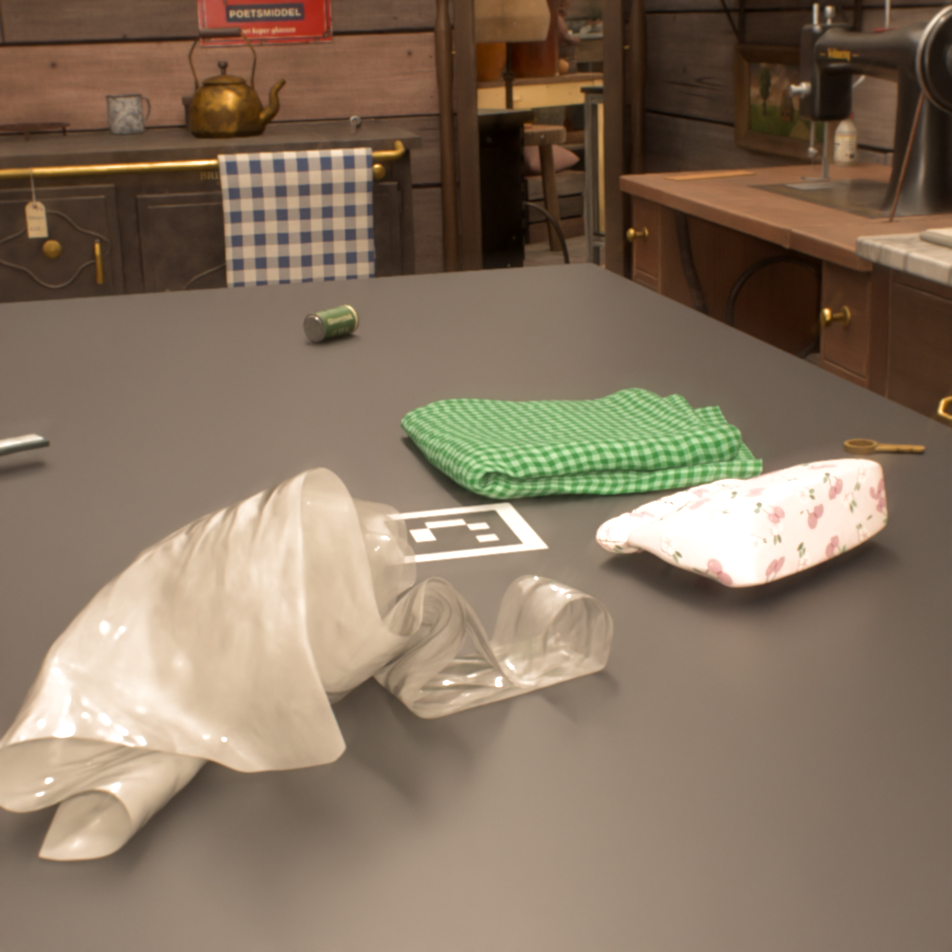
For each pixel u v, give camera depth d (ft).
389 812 1.947
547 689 2.282
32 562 2.900
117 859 1.861
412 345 4.681
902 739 2.092
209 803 1.985
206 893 1.781
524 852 1.844
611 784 1.998
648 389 4.044
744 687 2.267
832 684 2.267
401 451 3.550
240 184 10.292
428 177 12.681
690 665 2.348
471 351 4.570
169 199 10.511
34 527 3.102
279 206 10.382
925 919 1.684
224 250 10.654
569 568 2.772
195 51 12.089
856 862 1.799
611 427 3.494
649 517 2.806
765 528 2.579
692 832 1.876
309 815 1.946
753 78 10.321
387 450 3.562
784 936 1.662
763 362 4.301
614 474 3.219
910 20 8.276
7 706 2.290
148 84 12.084
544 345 4.617
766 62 10.017
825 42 7.262
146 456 3.582
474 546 2.900
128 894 1.785
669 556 2.658
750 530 2.558
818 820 1.893
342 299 5.480
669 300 5.250
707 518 2.613
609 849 1.844
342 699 2.273
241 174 10.280
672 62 11.973
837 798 1.944
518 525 3.010
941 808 1.912
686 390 4.020
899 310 5.355
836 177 7.983
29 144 11.135
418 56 12.424
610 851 1.840
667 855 1.827
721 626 2.491
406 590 2.693
